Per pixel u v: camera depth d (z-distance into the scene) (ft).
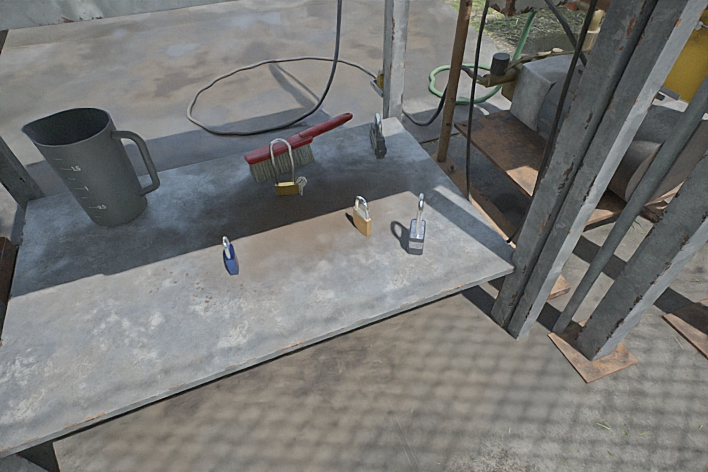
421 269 2.602
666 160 1.886
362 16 6.971
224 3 7.515
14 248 3.567
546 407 2.609
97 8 0.994
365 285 2.529
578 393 2.665
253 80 5.568
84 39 6.516
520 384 2.700
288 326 2.350
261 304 2.454
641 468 2.384
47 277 2.633
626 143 1.810
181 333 2.338
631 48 1.615
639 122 1.744
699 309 3.035
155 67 5.864
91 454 2.497
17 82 5.606
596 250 3.452
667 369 2.764
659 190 2.951
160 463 2.443
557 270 2.407
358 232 2.830
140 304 2.477
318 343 2.926
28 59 6.078
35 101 5.272
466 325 2.996
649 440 2.480
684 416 2.568
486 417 2.566
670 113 2.627
